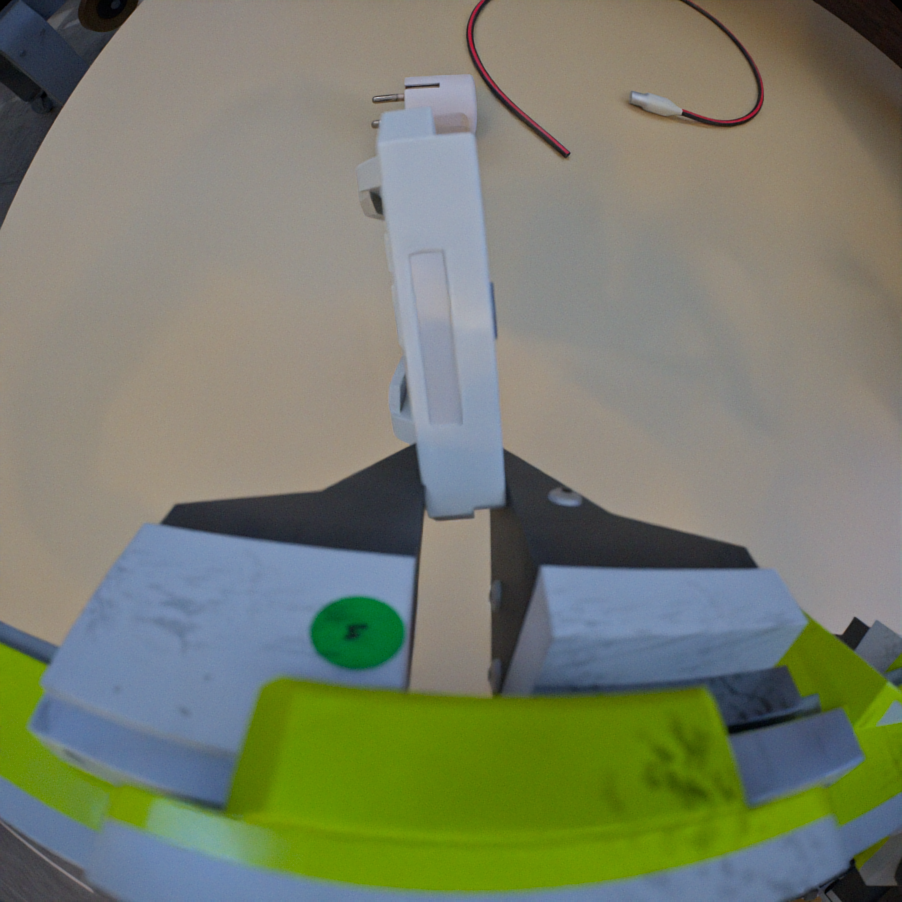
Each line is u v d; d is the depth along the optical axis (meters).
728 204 0.262
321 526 0.063
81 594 0.267
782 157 0.260
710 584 0.055
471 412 0.077
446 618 0.266
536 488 0.087
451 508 0.085
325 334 0.264
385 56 0.260
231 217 0.262
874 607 0.266
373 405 0.264
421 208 0.063
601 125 0.261
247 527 0.061
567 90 0.260
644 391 0.264
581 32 0.259
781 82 0.259
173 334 0.264
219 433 0.265
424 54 0.260
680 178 0.261
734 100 0.260
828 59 0.257
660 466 0.264
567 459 0.264
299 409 0.264
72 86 0.538
